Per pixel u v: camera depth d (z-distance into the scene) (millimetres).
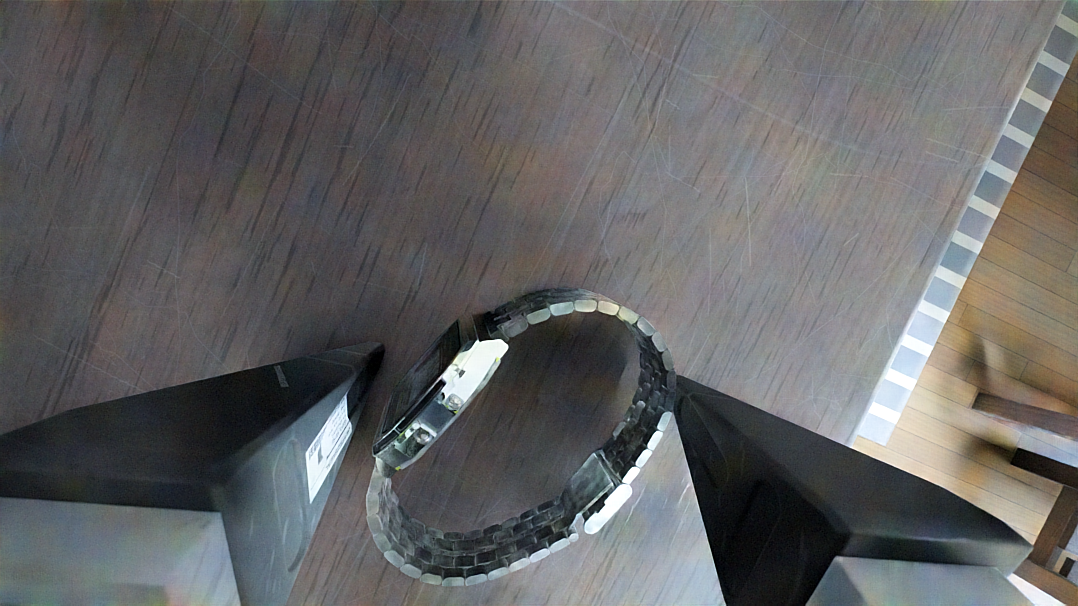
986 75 119
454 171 111
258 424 57
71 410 55
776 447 73
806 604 57
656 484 122
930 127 119
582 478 113
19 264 105
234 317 110
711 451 87
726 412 88
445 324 114
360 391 93
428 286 113
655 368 106
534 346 116
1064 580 916
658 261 117
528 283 115
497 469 118
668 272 117
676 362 119
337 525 116
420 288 113
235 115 106
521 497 120
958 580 53
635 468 104
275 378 74
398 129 109
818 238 119
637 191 114
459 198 111
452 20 107
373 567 118
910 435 1055
